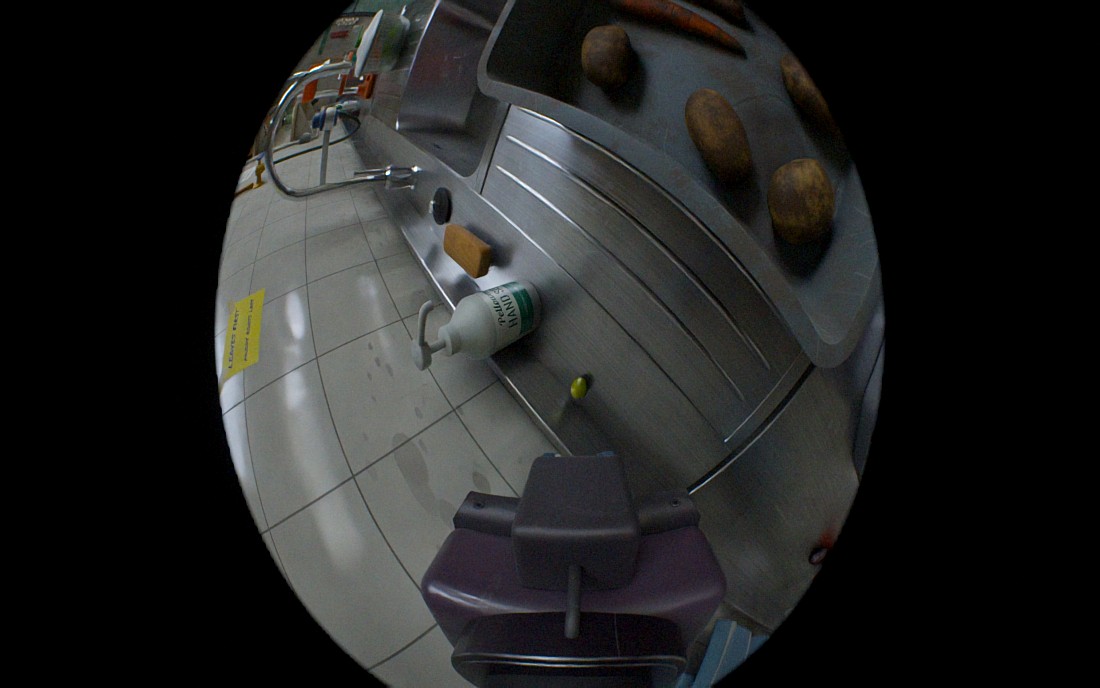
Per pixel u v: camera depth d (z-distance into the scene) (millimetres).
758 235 167
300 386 177
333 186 315
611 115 220
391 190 527
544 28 179
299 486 118
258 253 196
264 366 144
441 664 87
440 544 178
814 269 126
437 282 389
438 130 624
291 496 104
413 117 548
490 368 352
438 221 448
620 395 316
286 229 275
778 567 173
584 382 330
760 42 72
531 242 339
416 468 216
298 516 98
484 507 83
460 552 59
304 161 463
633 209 249
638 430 311
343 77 475
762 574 197
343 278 308
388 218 469
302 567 66
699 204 125
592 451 315
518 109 290
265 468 90
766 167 139
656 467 306
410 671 64
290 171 387
